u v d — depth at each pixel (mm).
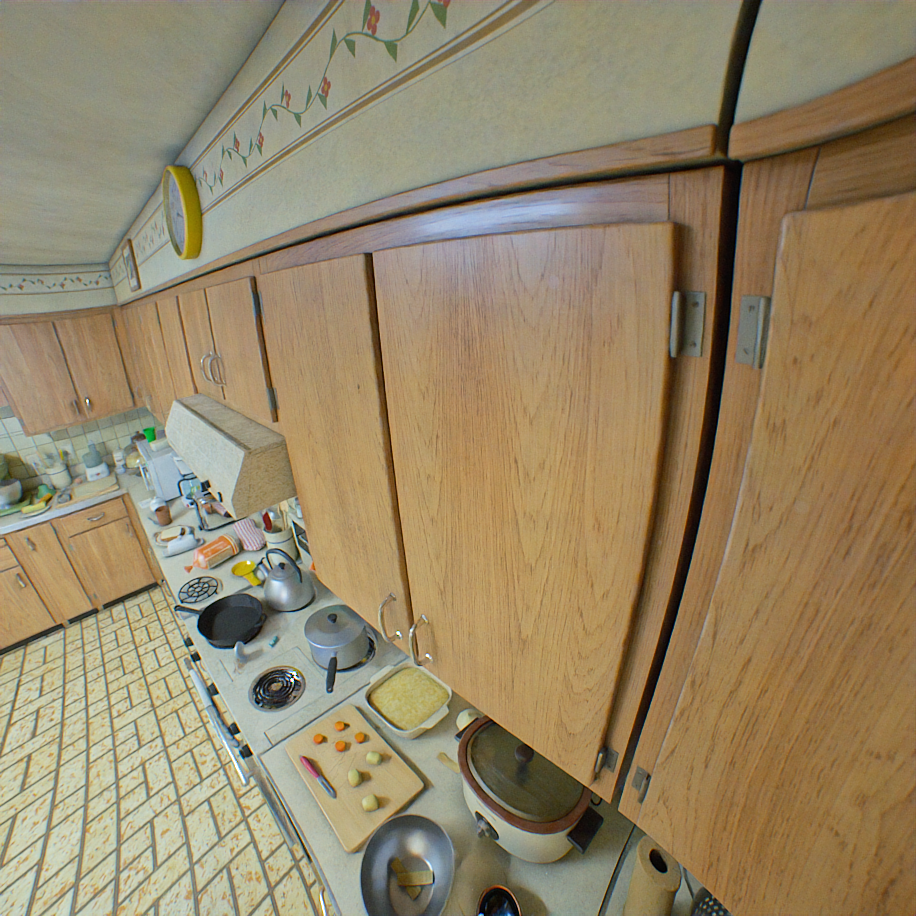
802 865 342
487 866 795
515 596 520
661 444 338
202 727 2007
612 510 386
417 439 565
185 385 1551
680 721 389
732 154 221
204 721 2041
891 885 300
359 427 661
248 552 1992
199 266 1016
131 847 1552
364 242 547
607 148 271
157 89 642
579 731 509
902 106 179
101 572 2734
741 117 218
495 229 401
